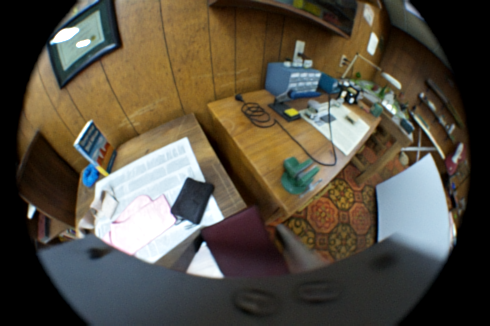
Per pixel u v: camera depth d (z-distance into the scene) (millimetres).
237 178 640
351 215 930
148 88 358
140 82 324
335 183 1141
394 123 566
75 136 241
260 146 390
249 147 386
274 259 81
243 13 299
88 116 253
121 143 425
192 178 309
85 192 260
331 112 537
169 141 410
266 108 516
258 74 562
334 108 567
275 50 490
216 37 345
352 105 639
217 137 662
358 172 1218
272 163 354
